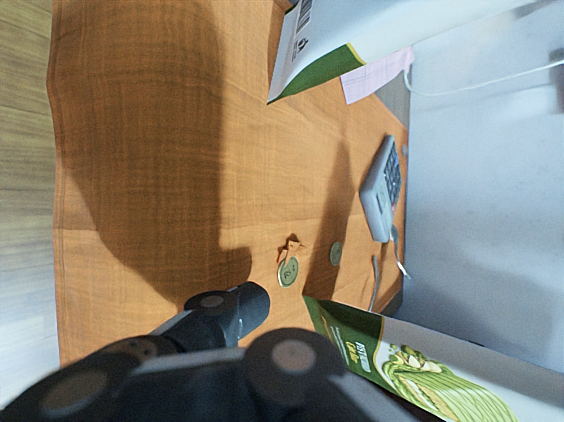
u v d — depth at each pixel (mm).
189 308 95
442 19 86
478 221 425
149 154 110
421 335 142
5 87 512
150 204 110
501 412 117
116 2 109
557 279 362
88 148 119
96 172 117
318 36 114
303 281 197
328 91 217
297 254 183
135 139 110
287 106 170
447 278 457
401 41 97
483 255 421
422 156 484
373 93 310
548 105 367
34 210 553
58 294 129
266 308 117
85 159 120
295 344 53
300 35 127
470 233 433
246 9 137
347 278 266
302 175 190
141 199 110
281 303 175
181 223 113
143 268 111
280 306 174
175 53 109
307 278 201
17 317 538
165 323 85
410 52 406
